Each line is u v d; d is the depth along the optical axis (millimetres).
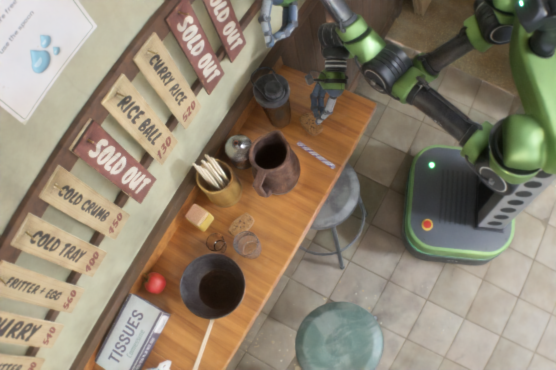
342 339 1497
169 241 1368
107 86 848
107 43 815
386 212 2228
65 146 817
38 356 1023
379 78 1134
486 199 1753
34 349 969
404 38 2543
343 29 1114
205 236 1356
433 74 1393
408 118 2374
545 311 1929
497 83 2360
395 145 2336
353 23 1108
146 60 901
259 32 1309
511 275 2019
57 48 710
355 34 1119
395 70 1122
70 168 856
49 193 818
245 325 1251
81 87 810
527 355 1874
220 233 1352
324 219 1651
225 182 1348
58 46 709
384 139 2356
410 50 2511
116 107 887
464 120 1066
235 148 1330
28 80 685
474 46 1230
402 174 2279
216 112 1310
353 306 1538
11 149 720
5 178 733
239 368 2084
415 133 2341
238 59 1278
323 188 1349
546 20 801
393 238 2180
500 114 2298
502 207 1598
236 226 1337
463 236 1875
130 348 1214
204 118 1266
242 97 1377
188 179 1314
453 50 1297
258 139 1235
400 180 2270
